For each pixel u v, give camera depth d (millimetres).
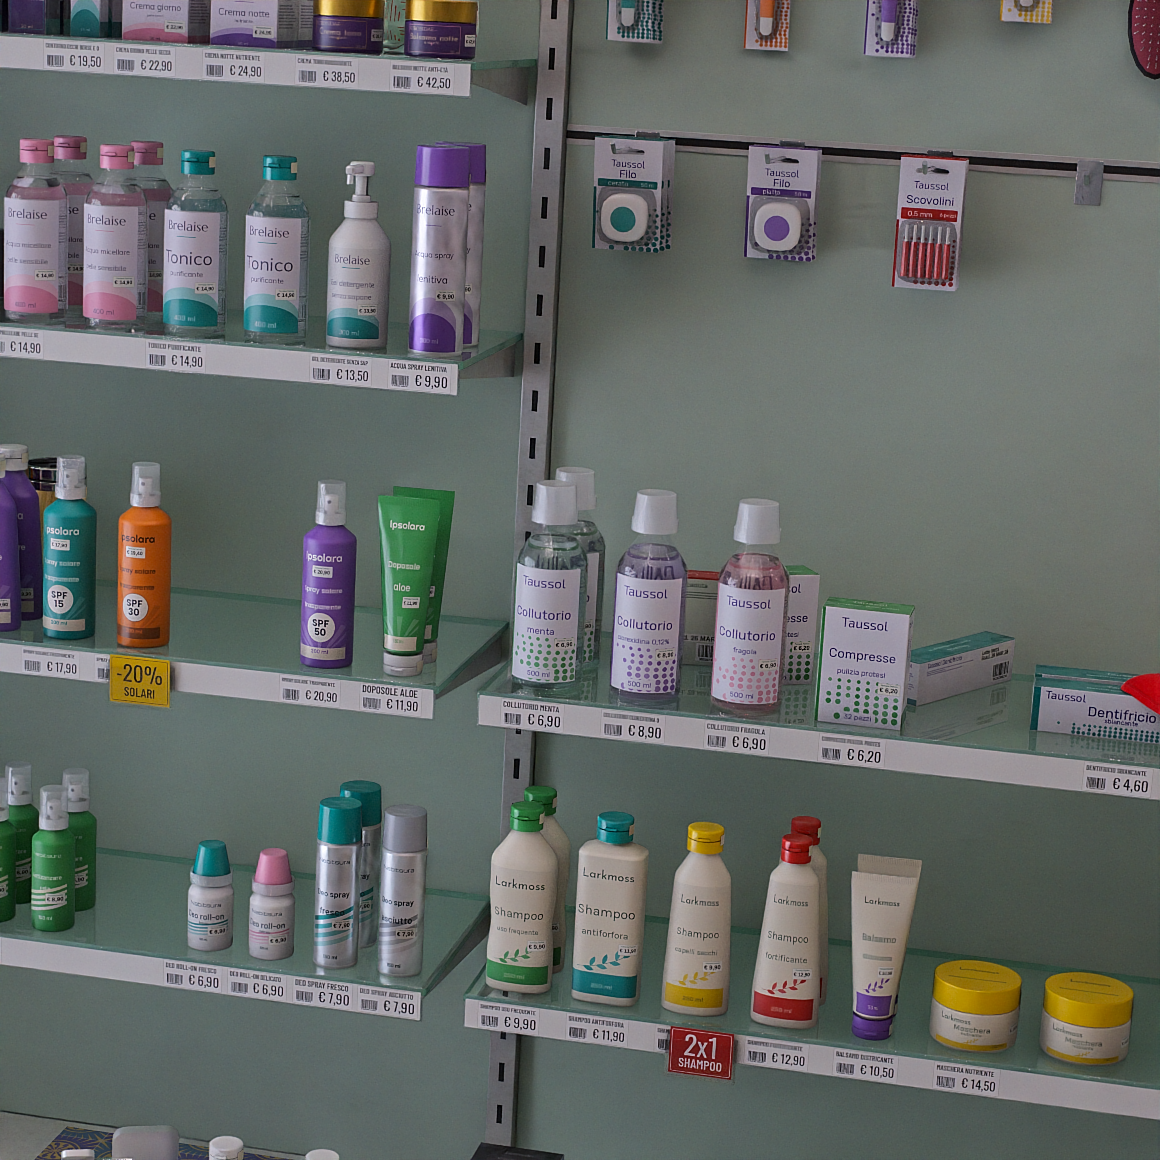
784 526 2693
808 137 2605
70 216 2626
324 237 2733
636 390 2696
